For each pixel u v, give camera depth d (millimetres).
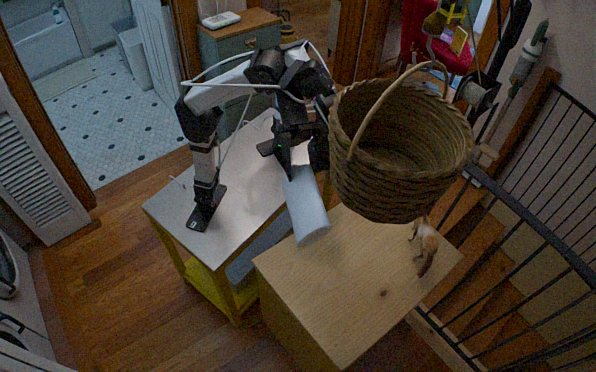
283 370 1384
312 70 632
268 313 1233
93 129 2375
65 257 1688
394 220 599
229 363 1397
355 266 999
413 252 1030
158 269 1678
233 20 1525
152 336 1454
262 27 1569
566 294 1839
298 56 928
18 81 1165
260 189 1180
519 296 2182
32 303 1409
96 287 1591
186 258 1726
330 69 2905
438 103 610
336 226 1089
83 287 1584
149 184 2036
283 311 996
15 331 1030
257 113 1977
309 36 3327
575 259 709
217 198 1140
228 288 1142
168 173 2096
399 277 976
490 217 2162
